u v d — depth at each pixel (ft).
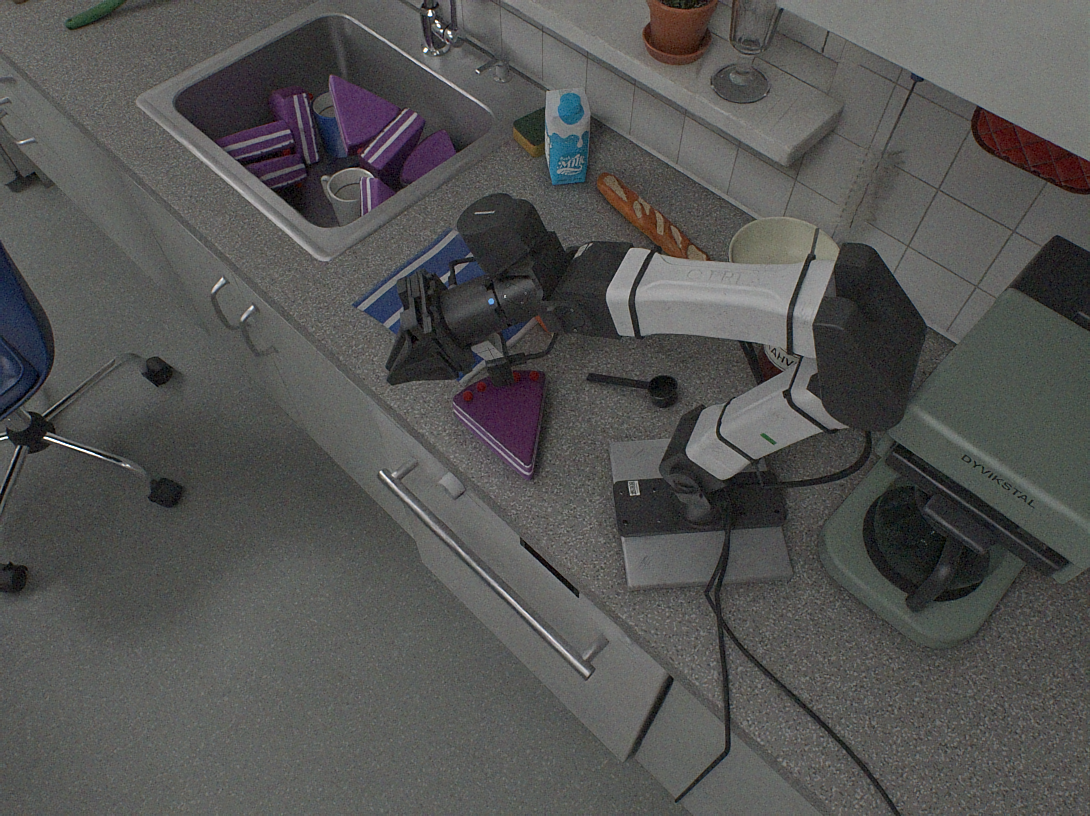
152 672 5.918
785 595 3.131
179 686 5.866
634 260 2.377
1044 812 2.734
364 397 4.382
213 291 4.991
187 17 5.099
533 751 5.629
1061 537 2.209
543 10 3.814
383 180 4.845
